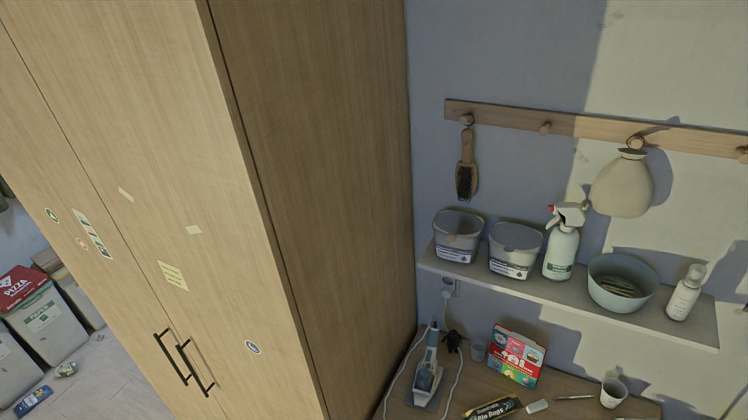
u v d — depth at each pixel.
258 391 1.209
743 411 1.194
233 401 1.384
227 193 0.706
